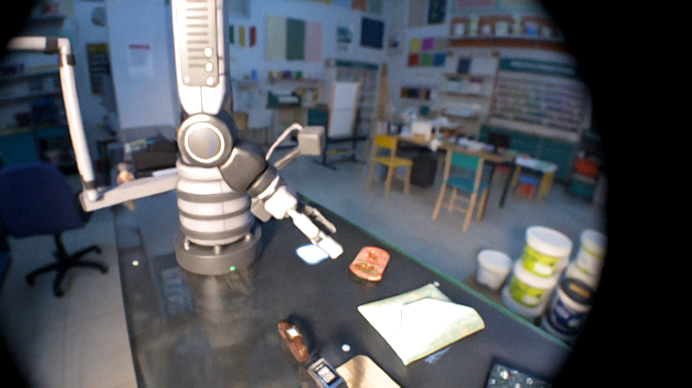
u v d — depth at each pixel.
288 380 0.382
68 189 1.735
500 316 0.484
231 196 0.548
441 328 0.434
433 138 3.854
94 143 4.844
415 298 0.504
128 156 1.388
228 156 0.296
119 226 0.787
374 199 3.709
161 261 0.638
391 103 7.975
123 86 2.368
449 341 0.419
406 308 0.471
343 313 0.504
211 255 0.566
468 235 2.835
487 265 1.786
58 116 4.370
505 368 0.354
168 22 2.379
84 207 0.450
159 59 2.451
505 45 5.178
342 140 7.432
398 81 7.619
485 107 5.840
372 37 7.447
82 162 0.422
